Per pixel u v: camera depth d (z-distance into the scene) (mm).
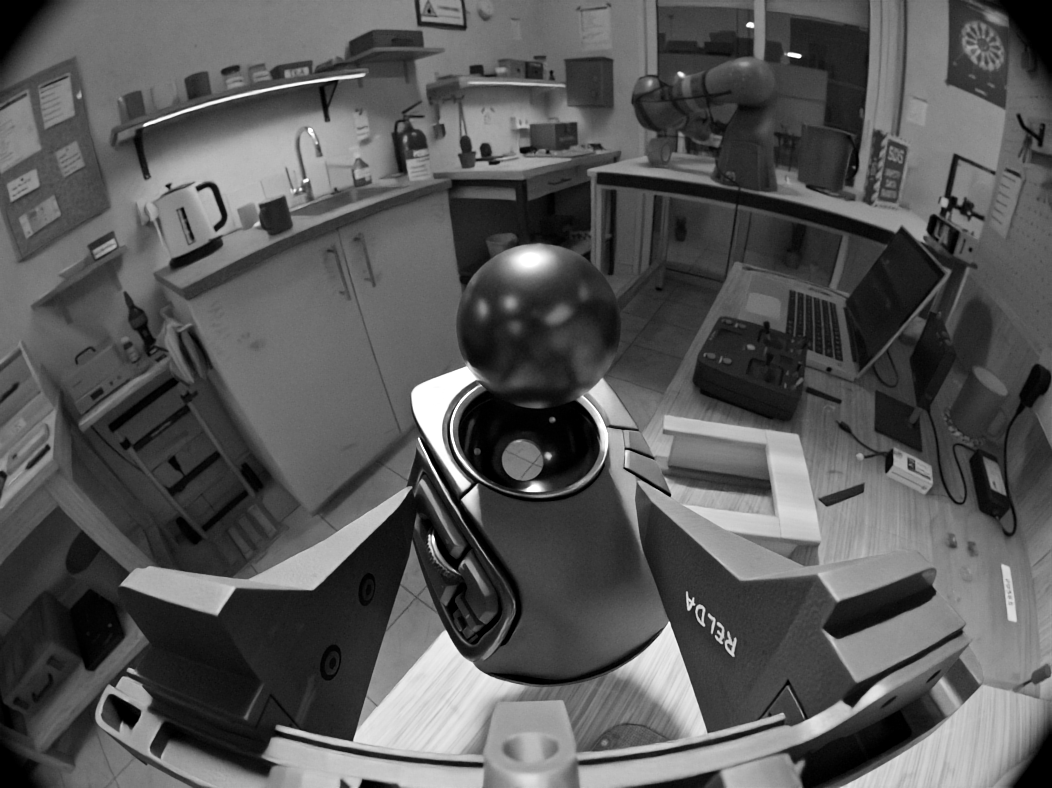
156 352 950
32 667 429
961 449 383
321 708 63
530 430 154
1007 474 326
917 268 434
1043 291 274
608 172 1273
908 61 931
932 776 81
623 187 1293
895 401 471
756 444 361
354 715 74
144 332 906
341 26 1063
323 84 1108
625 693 170
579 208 2616
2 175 368
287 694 53
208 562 1123
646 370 1816
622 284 2573
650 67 1807
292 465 1097
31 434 524
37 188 490
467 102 1755
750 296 730
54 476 493
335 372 1140
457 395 134
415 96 1501
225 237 1063
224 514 1244
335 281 1037
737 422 481
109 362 766
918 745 100
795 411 486
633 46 1736
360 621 83
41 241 560
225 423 1323
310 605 65
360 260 1082
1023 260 326
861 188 1508
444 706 170
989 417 351
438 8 1333
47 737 353
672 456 414
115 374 790
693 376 532
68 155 535
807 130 1167
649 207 2378
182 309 820
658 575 103
